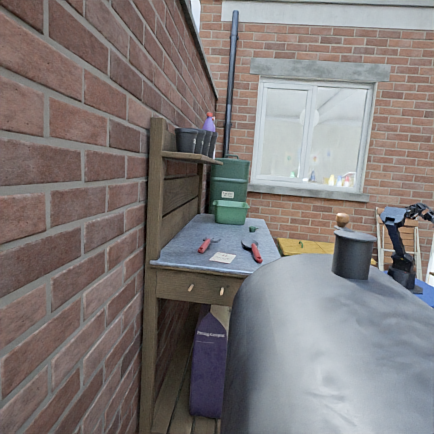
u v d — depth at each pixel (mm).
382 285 454
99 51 629
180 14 1300
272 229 3155
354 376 255
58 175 522
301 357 302
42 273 499
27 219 451
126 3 739
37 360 504
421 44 2786
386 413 214
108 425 849
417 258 2843
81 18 555
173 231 1345
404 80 2840
